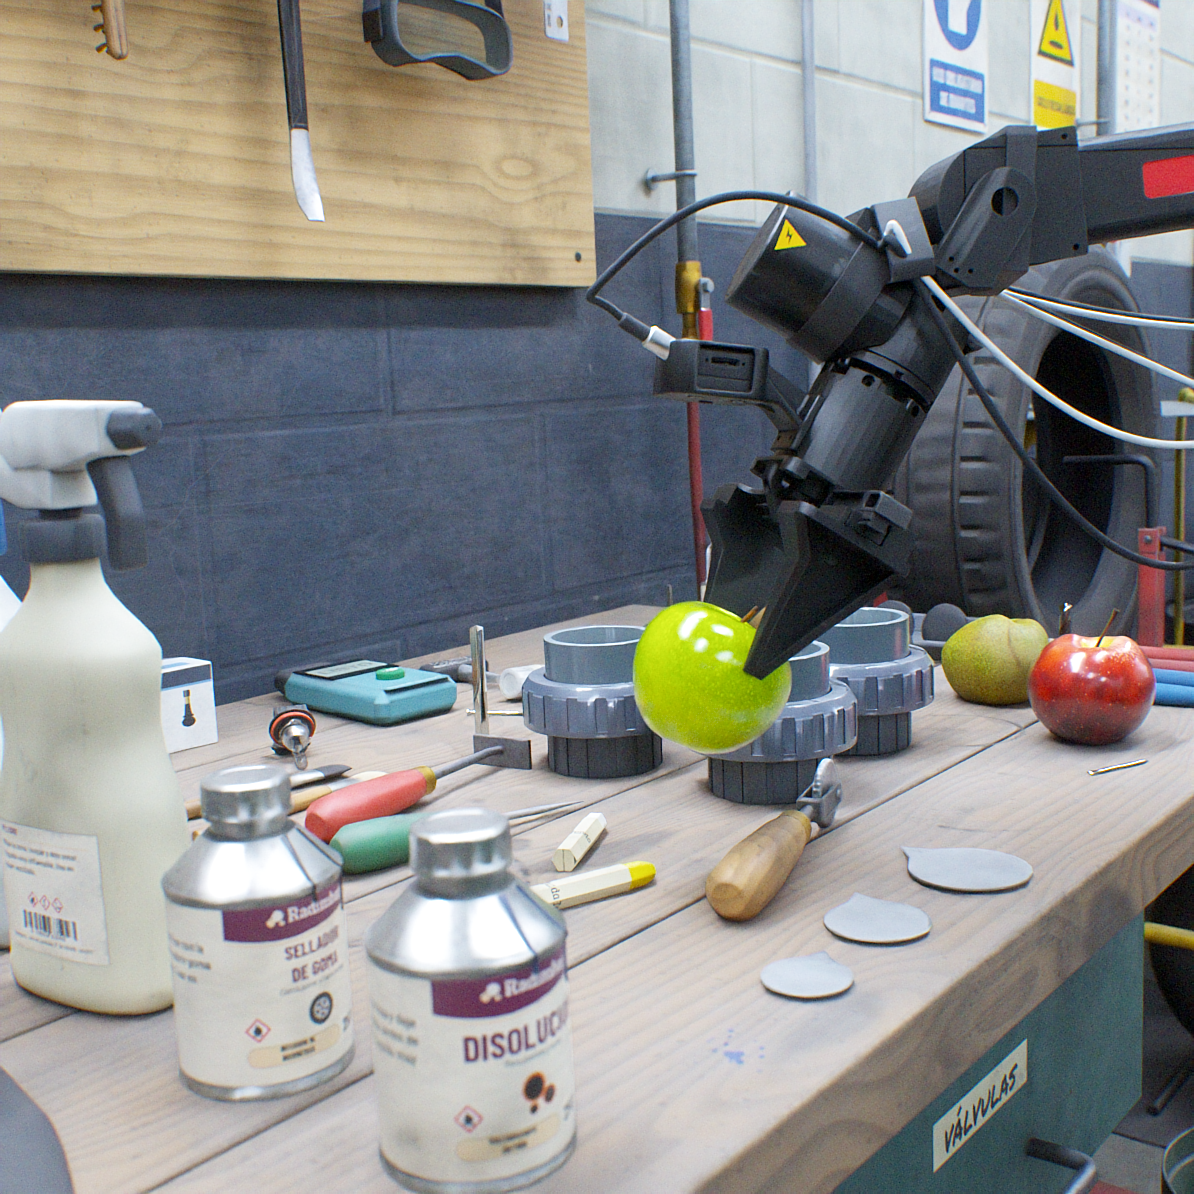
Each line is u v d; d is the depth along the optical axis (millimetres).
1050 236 693
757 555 766
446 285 1383
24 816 604
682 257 1588
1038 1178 805
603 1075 533
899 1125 568
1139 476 1826
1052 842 765
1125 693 921
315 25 1210
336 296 1280
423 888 469
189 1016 529
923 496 1516
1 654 598
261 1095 525
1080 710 926
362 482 1316
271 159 1184
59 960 605
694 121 1674
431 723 1093
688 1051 549
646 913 691
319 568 1284
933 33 2102
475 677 1029
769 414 722
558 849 753
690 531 1719
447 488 1401
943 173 689
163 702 1027
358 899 727
